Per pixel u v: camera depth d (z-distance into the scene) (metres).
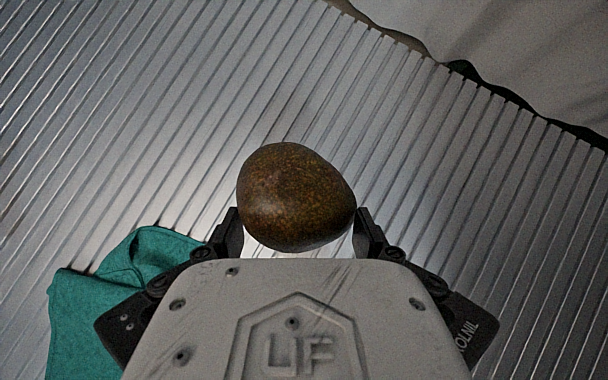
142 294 0.113
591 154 0.529
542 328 0.489
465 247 0.503
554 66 0.452
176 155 0.512
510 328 0.494
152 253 0.481
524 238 0.507
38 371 0.464
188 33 0.553
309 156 0.145
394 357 0.068
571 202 0.517
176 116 0.520
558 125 0.819
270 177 0.136
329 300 0.084
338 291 0.087
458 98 0.536
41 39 0.532
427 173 0.518
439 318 0.081
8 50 0.534
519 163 0.523
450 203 0.512
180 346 0.071
